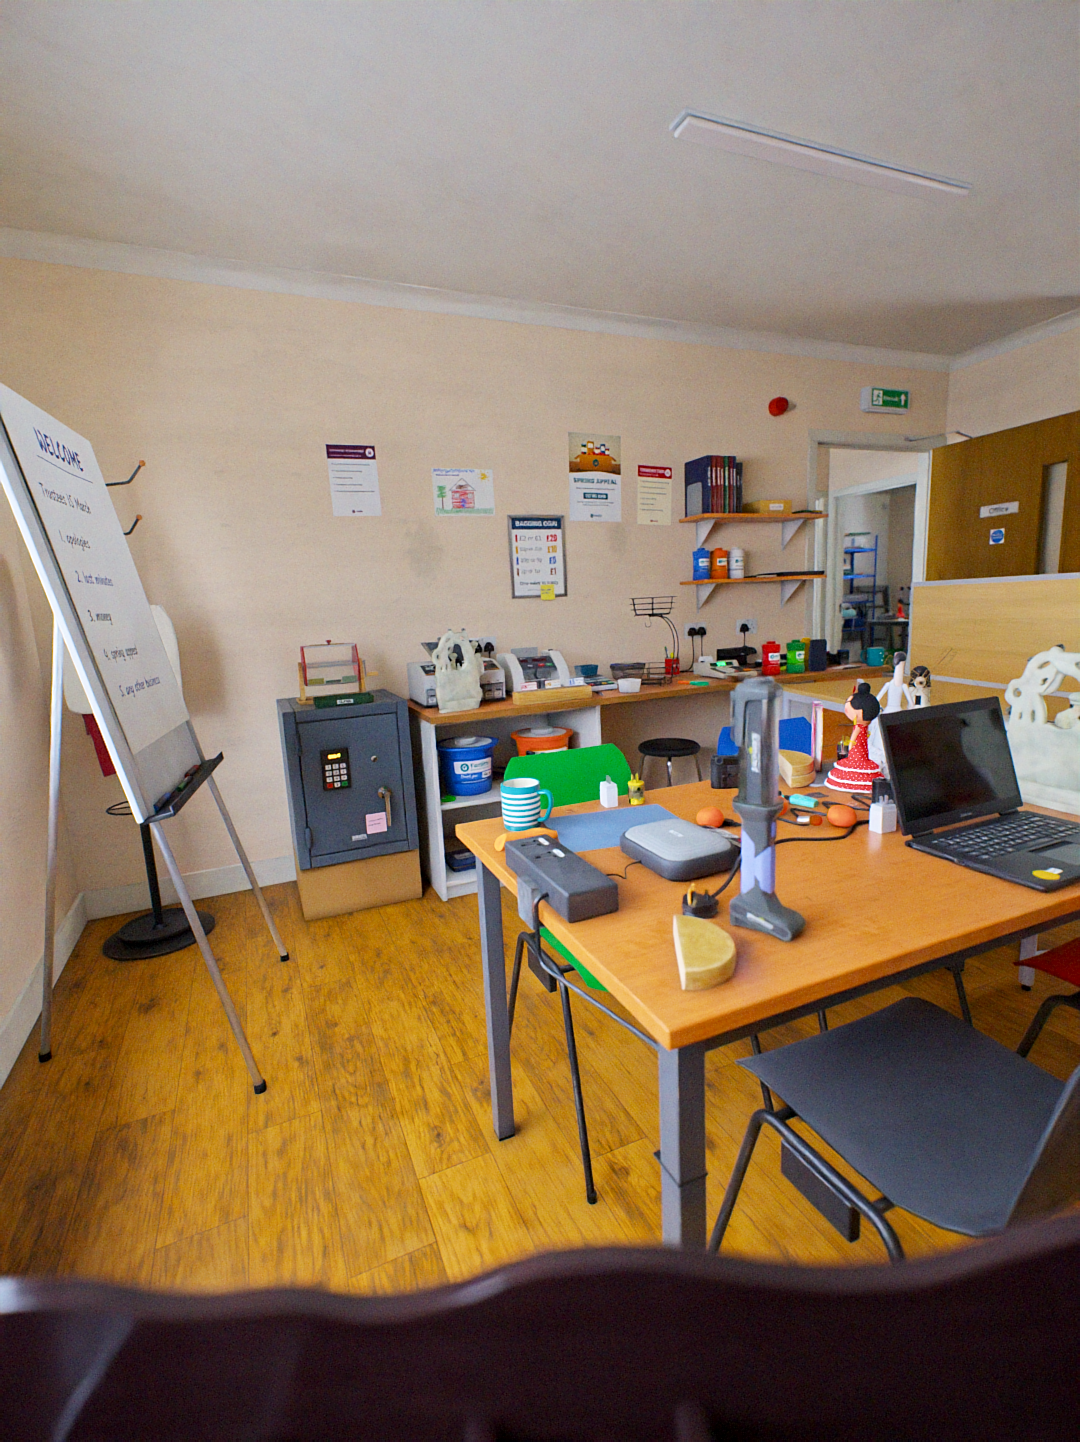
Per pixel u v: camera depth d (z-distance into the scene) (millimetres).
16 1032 1936
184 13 1572
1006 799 1320
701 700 3871
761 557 3898
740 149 2079
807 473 3938
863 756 1551
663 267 2855
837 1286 239
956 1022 1166
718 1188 1384
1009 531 3904
